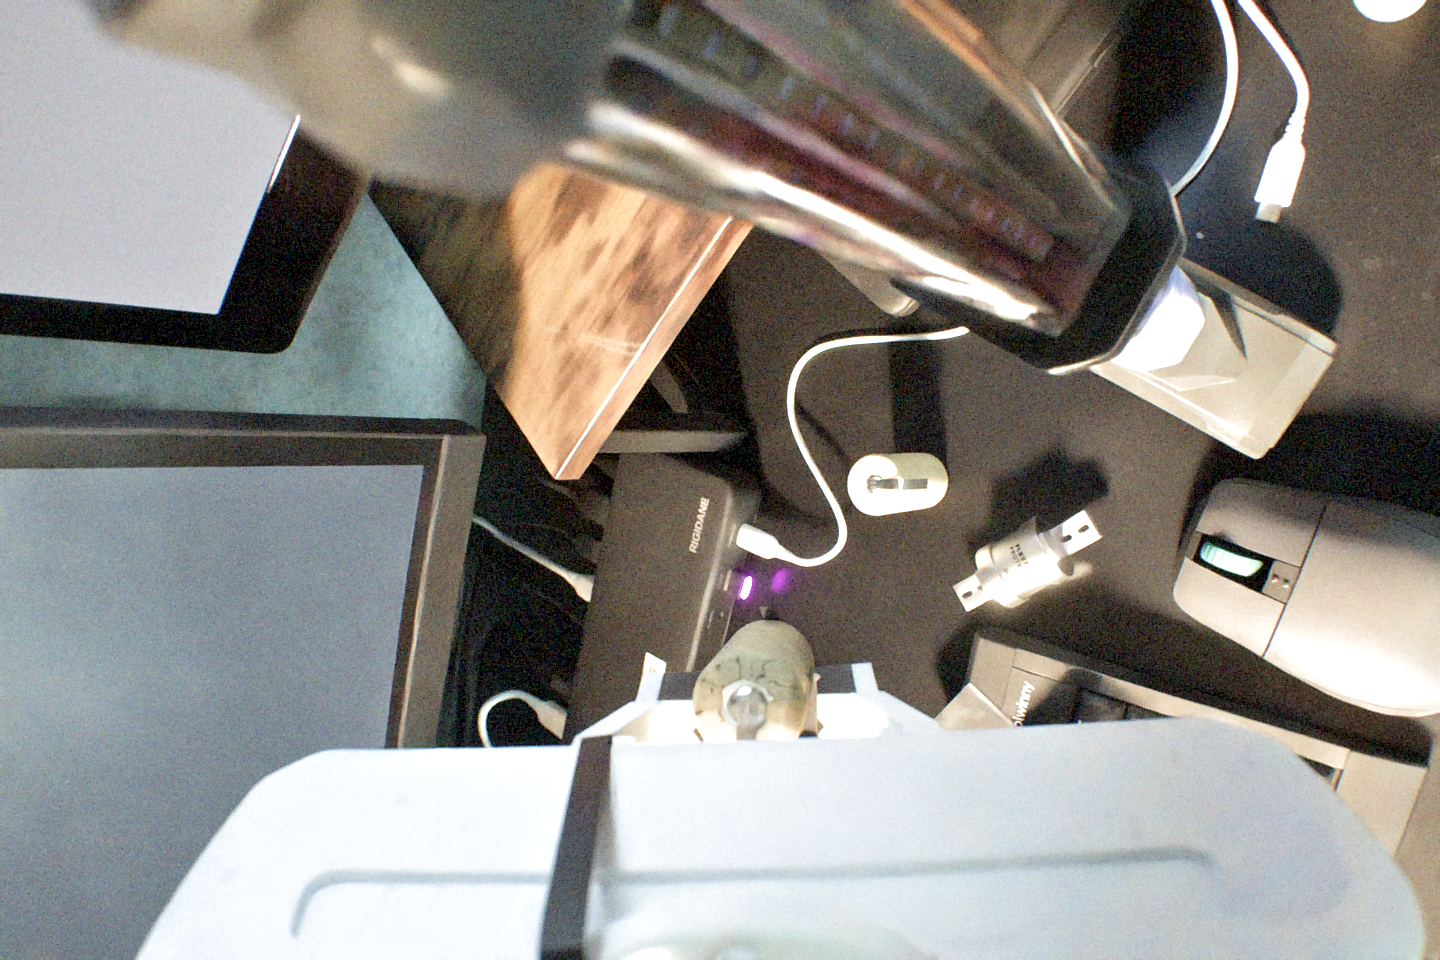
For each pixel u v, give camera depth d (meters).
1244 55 0.294
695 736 0.199
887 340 0.392
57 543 0.235
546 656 0.565
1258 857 0.117
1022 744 0.152
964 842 0.129
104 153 0.240
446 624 0.357
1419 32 0.258
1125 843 0.125
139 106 0.235
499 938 0.119
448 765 0.159
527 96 0.050
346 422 0.301
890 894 0.123
